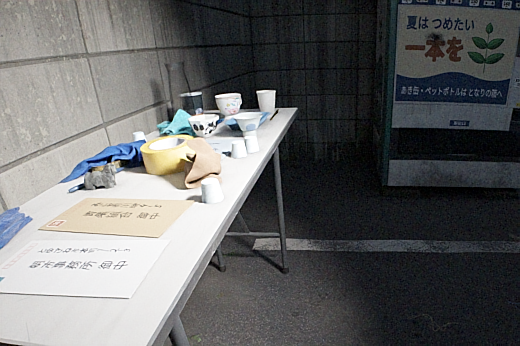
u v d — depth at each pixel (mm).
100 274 378
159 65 1200
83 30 791
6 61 580
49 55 688
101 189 622
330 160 2889
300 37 2414
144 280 371
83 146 828
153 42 1135
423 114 1886
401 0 1599
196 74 1525
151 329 305
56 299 340
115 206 546
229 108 1118
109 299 342
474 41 1669
